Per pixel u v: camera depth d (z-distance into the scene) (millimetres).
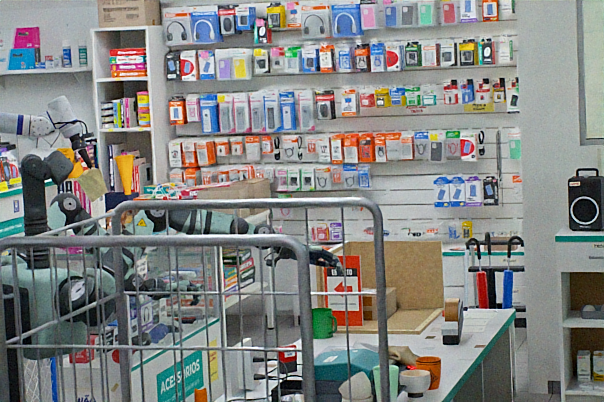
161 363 7243
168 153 10538
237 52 10282
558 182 7912
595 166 7850
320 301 5318
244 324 10343
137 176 10370
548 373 8041
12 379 3946
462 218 10188
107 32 10554
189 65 10382
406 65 9984
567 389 7633
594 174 7856
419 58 9997
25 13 11039
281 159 10479
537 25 7850
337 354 4343
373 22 9994
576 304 7883
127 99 10337
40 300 3942
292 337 9827
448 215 10199
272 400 4313
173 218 4044
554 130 7887
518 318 9812
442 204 10059
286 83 10408
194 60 10367
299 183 10294
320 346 5112
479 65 10028
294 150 10360
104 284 3921
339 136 10173
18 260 4252
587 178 7574
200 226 4053
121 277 3833
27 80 11095
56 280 3184
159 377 7216
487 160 10084
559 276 7533
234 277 9692
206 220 4060
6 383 3241
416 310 5617
